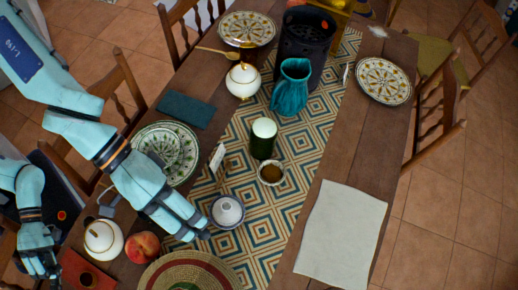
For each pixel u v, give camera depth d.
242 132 1.033
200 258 0.728
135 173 0.425
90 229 0.722
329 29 0.976
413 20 2.564
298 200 0.934
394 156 1.022
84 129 0.404
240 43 1.200
